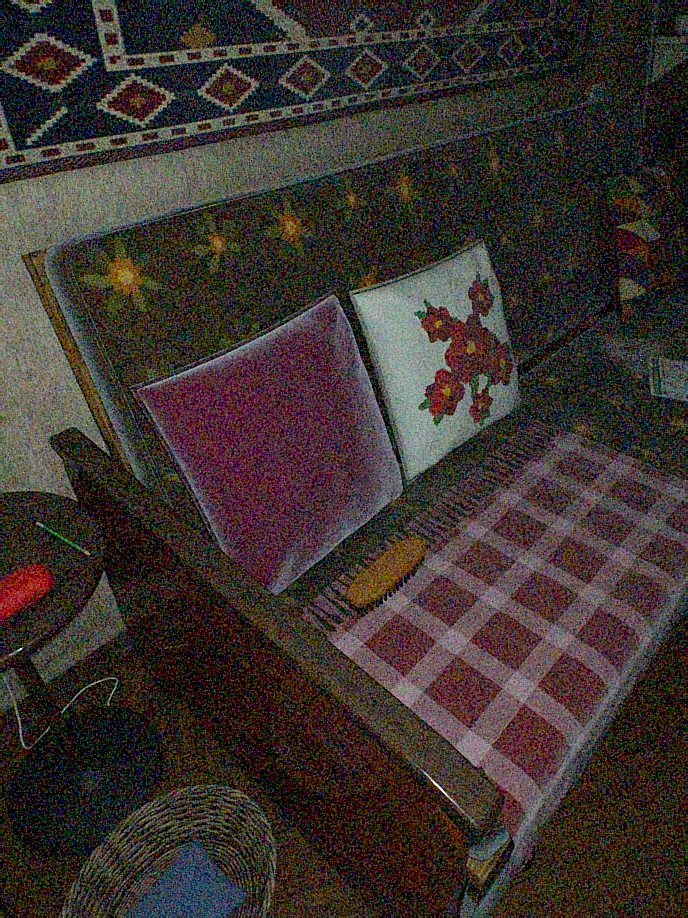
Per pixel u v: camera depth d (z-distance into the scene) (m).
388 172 1.152
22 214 0.893
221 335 0.951
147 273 0.862
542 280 1.547
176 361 0.910
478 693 0.839
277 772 0.982
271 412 0.891
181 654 1.067
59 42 0.828
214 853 1.067
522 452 1.253
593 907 0.997
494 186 1.359
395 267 1.194
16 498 0.956
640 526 1.086
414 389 1.127
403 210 1.187
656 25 1.943
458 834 0.625
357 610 0.942
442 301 1.137
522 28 1.517
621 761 1.183
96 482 0.919
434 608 0.950
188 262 0.900
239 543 0.899
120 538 0.995
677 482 1.172
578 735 0.809
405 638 0.906
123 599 1.189
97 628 1.327
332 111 1.200
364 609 0.946
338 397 0.965
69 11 0.820
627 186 1.622
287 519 0.921
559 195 1.558
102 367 0.859
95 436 1.131
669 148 2.421
